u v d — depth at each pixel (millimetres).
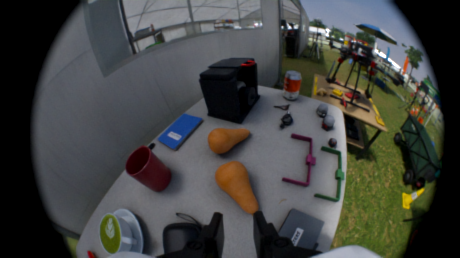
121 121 378
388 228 326
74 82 146
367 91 739
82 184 224
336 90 937
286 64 3117
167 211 229
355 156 974
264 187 257
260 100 491
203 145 359
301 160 289
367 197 653
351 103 801
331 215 182
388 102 1629
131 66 333
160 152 356
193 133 399
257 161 305
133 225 188
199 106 510
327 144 309
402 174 579
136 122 444
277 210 217
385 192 587
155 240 176
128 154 440
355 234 475
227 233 195
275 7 1087
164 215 222
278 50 1692
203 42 581
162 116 561
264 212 219
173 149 358
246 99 396
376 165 822
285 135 352
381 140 1010
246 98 394
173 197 254
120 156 403
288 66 2922
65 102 132
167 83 518
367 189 693
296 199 226
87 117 235
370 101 841
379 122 609
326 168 261
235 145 347
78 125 204
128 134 422
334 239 532
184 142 375
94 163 286
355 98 870
